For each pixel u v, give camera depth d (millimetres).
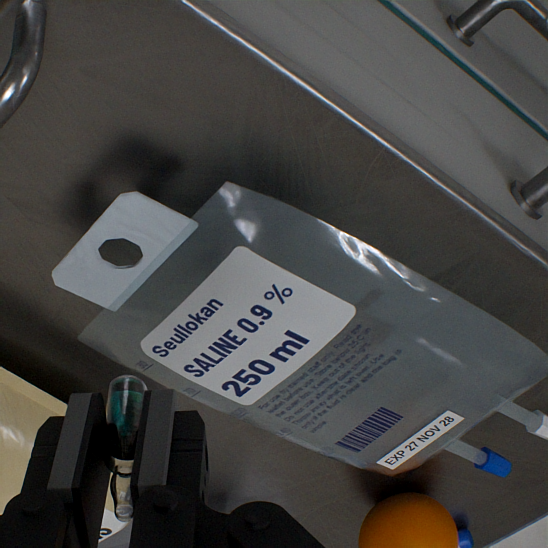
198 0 352
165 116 381
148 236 397
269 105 378
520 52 629
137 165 396
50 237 421
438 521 525
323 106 379
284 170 399
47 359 472
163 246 401
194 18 352
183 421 253
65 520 225
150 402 253
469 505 565
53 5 347
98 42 358
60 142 388
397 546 520
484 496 559
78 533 235
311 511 564
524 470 543
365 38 452
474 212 416
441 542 521
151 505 221
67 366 476
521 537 588
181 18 352
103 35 356
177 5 348
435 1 564
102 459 259
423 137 430
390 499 538
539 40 686
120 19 351
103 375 481
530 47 655
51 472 236
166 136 387
